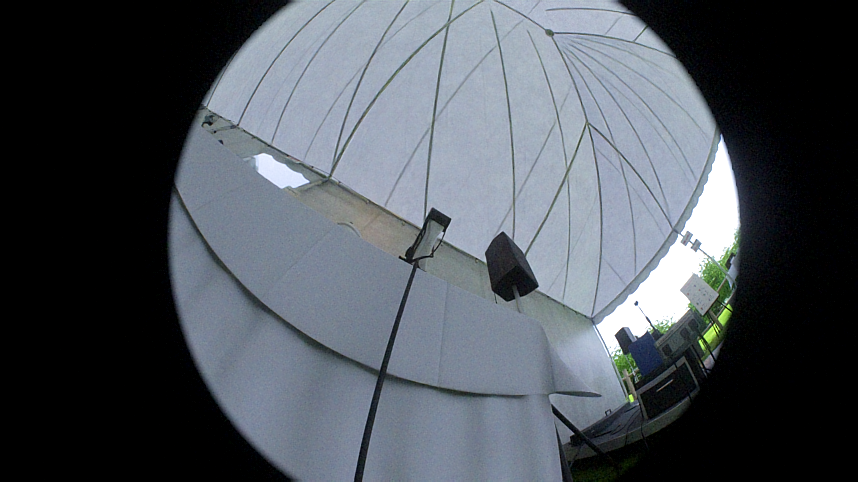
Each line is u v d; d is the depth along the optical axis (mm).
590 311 3255
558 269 2746
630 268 2659
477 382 239
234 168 203
